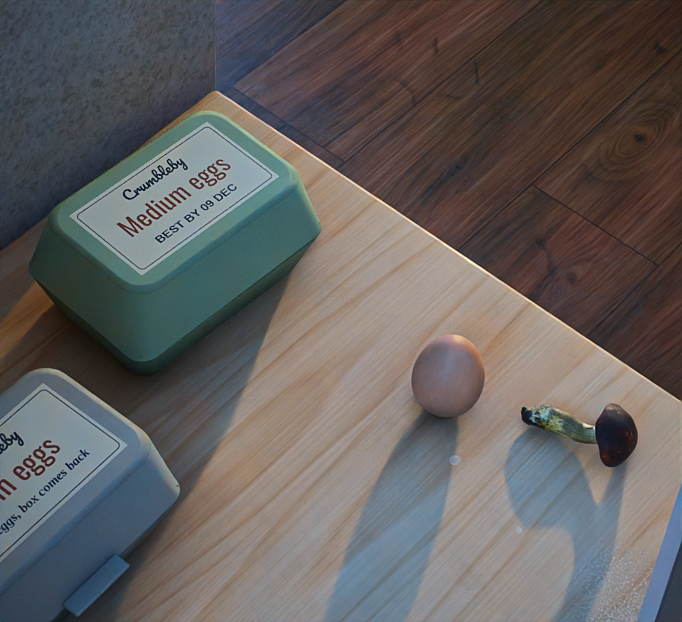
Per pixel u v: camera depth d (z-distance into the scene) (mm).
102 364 1150
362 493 1102
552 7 2577
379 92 2457
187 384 1144
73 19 1167
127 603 1048
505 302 1197
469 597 1062
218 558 1069
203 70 1315
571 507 1103
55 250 1121
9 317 1169
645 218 2344
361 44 2512
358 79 2470
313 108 2433
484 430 1134
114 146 1278
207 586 1058
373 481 1107
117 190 1135
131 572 1061
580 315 2242
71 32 1172
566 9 2576
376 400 1144
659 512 1104
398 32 2530
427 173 2372
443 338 1109
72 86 1203
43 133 1206
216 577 1062
